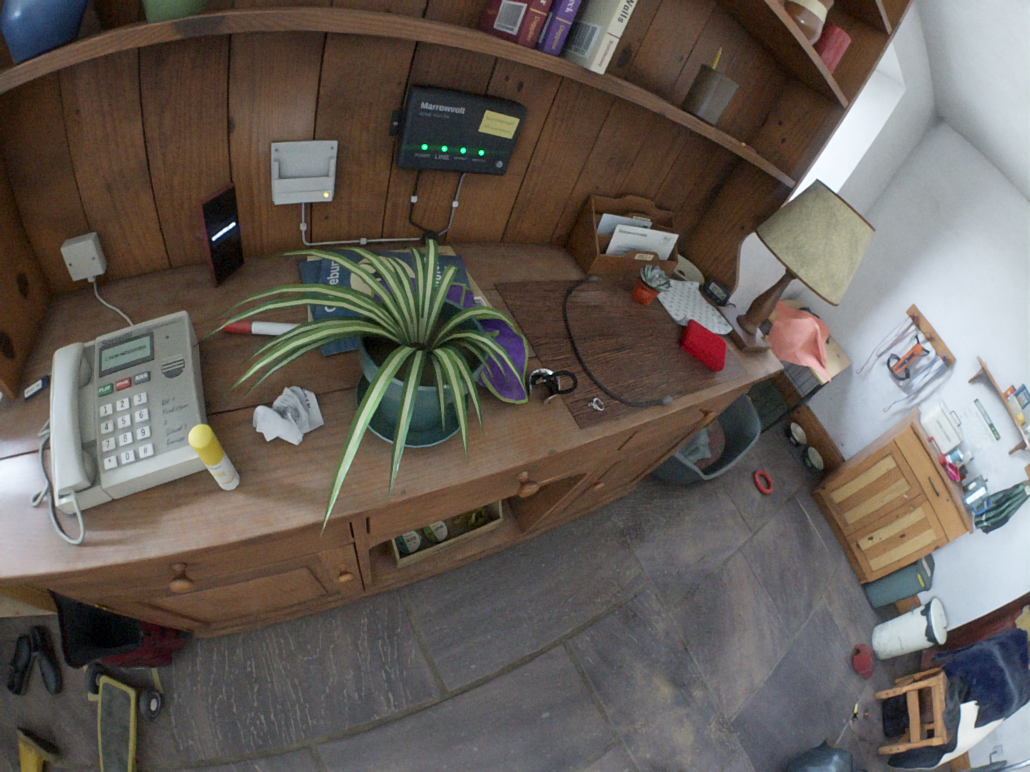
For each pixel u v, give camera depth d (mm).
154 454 289
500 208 719
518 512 1204
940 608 1127
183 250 459
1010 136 533
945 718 662
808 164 707
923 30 544
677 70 580
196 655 699
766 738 991
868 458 1622
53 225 273
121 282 413
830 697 1148
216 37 262
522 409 538
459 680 947
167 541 275
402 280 373
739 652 1231
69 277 343
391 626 986
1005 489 1023
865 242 593
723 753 936
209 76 297
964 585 1213
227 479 320
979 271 1115
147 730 477
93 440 258
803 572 1589
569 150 666
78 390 255
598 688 1036
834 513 1818
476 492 587
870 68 474
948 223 1219
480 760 801
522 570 1233
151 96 265
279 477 367
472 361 425
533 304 690
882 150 1155
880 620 1524
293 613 842
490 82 497
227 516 319
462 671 967
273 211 505
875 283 1725
